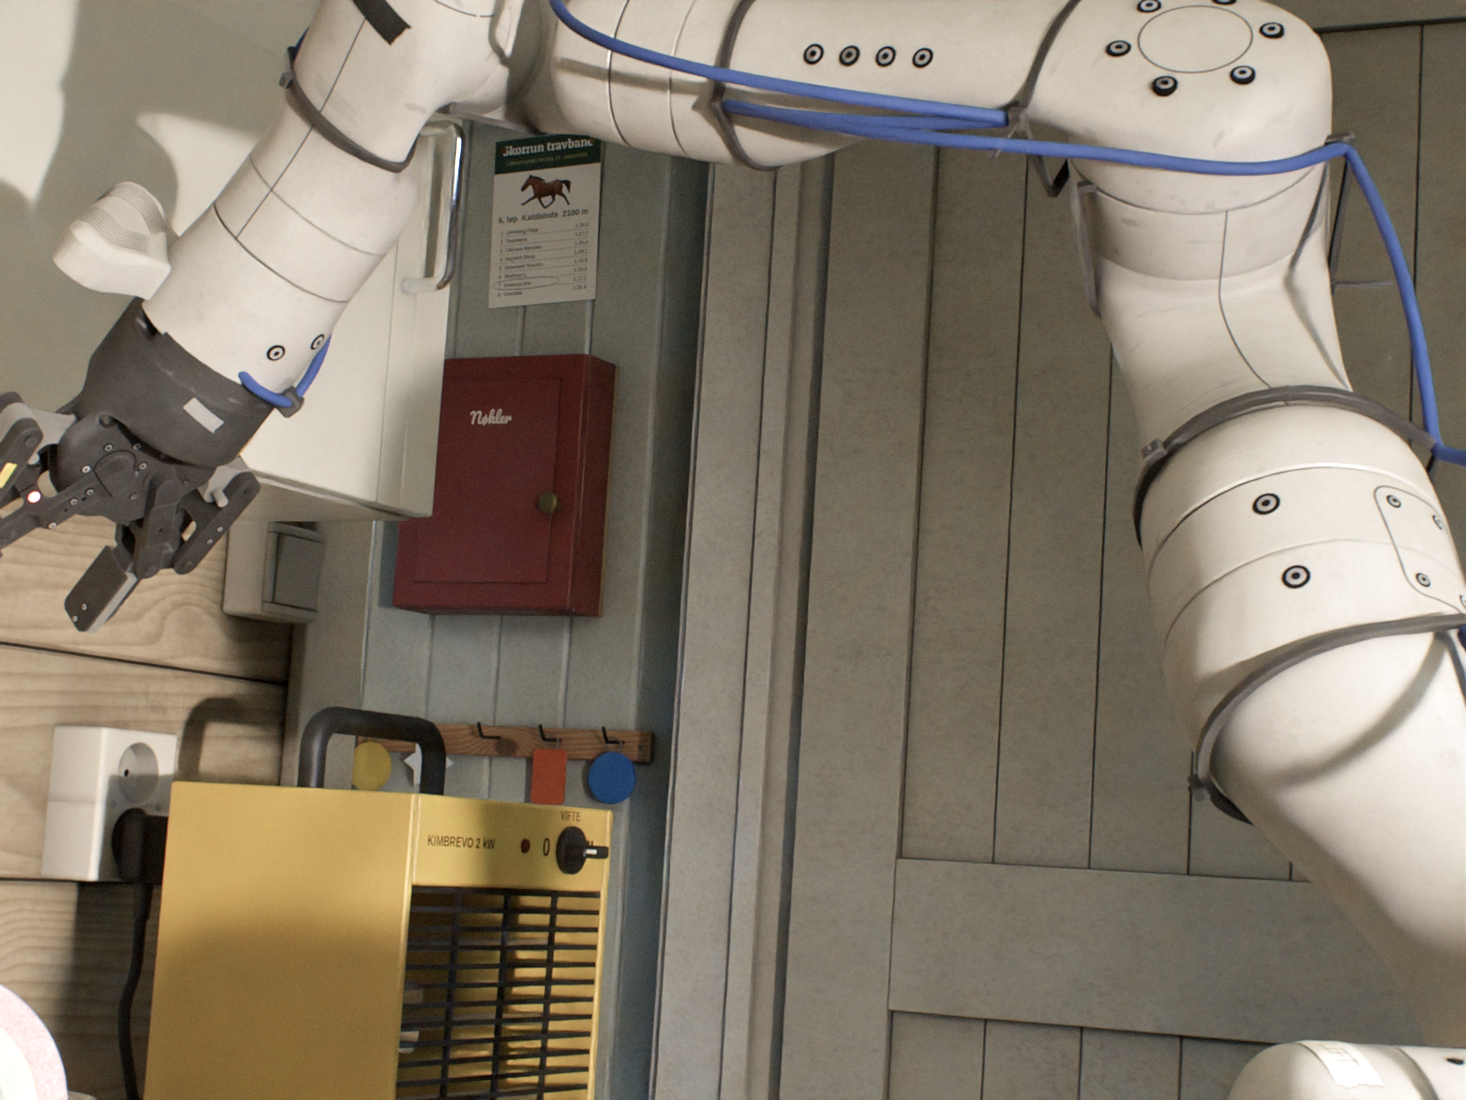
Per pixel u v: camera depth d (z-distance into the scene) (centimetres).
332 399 147.4
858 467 255.2
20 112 124.1
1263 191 85.2
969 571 250.0
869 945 247.7
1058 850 242.3
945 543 251.4
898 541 252.3
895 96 86.4
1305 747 69.3
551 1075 152.7
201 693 170.7
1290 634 70.0
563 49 96.0
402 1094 157.6
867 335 256.8
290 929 138.2
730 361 268.4
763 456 263.7
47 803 157.2
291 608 173.5
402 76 97.6
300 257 102.1
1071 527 246.2
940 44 89.0
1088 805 241.7
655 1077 262.3
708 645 264.9
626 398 293.5
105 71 129.6
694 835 262.5
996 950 242.3
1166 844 238.1
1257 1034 230.9
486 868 141.7
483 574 289.3
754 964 257.0
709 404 268.8
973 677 248.3
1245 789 71.7
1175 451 77.6
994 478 250.2
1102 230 88.4
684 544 287.4
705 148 95.5
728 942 259.1
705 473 267.8
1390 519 72.3
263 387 104.4
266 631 177.2
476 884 140.8
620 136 97.3
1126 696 241.6
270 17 142.0
